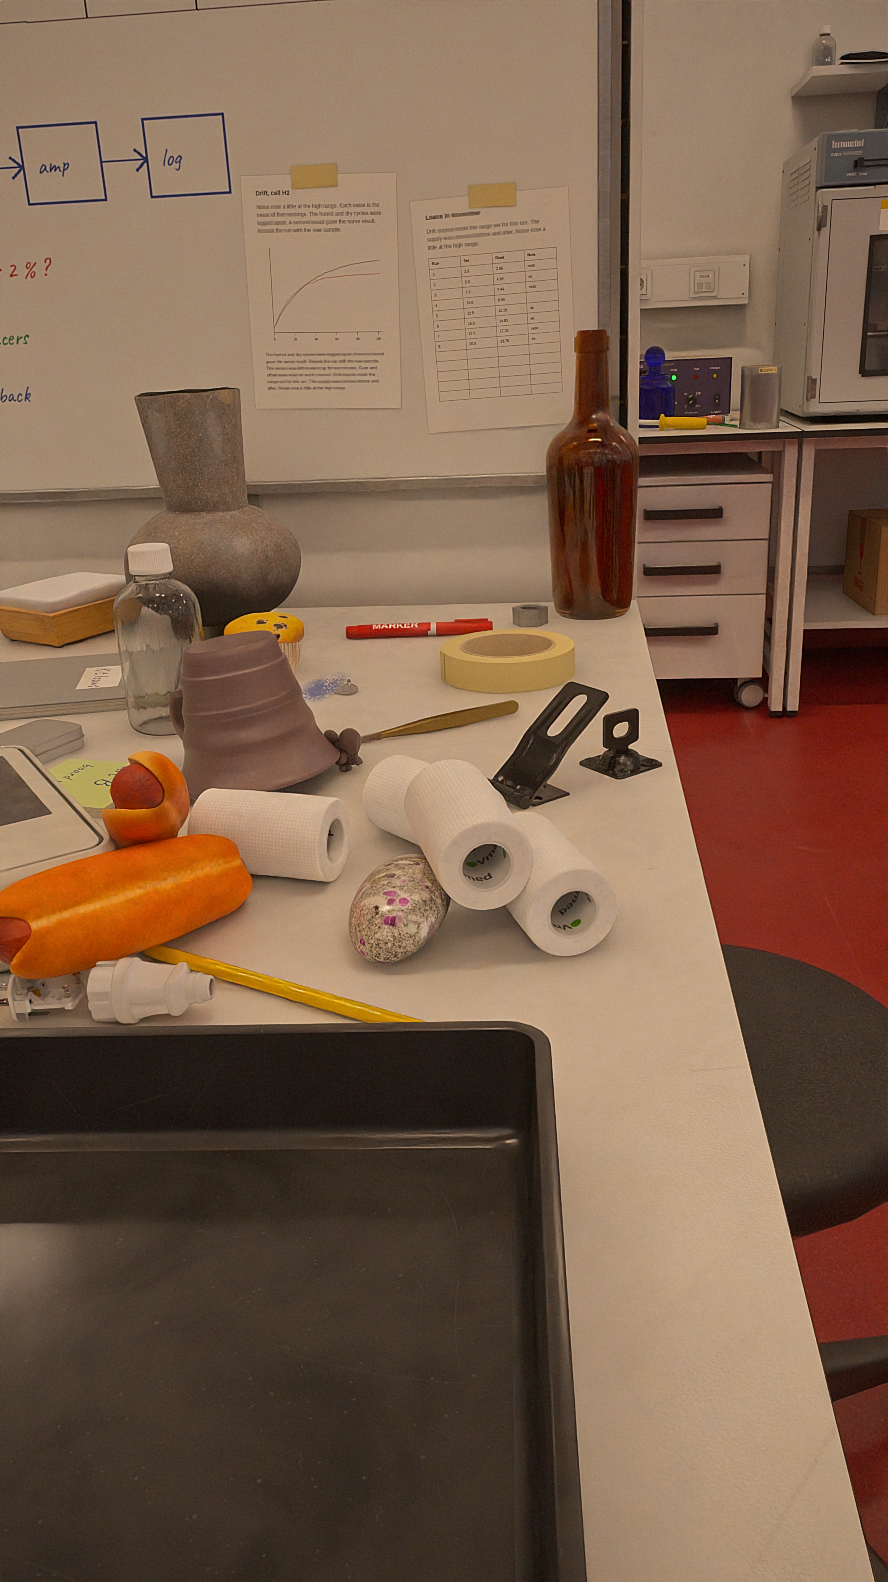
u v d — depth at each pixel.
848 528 3.405
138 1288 0.356
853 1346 1.112
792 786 2.717
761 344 3.511
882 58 2.989
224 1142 0.417
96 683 0.963
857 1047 0.891
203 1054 0.411
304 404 1.182
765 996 0.965
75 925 0.490
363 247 1.125
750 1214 0.377
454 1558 0.274
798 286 3.056
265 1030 0.408
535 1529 0.276
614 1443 0.303
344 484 1.204
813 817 2.545
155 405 1.032
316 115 1.088
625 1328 0.337
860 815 2.544
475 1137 0.413
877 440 2.913
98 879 0.508
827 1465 0.294
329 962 0.541
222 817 0.612
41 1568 0.276
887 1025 0.919
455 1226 0.375
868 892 2.206
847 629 3.789
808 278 2.928
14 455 1.228
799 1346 0.328
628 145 1.104
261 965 0.541
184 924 0.543
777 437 2.888
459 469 1.191
